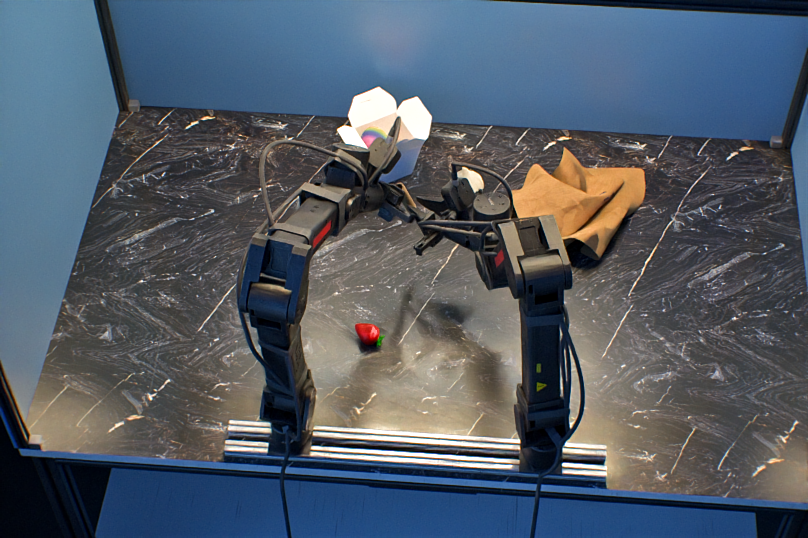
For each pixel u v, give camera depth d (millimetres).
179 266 2575
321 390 2404
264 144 2769
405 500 2854
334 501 2852
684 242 2612
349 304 2520
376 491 2867
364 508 2842
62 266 2513
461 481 2301
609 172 2721
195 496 2859
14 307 2270
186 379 2418
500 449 2310
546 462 2256
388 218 2379
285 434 2245
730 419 2368
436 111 2784
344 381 2416
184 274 2563
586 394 2399
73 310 2512
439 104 2768
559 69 2670
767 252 2597
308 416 2236
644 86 2687
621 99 2719
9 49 2174
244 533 2807
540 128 2797
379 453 2302
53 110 2408
